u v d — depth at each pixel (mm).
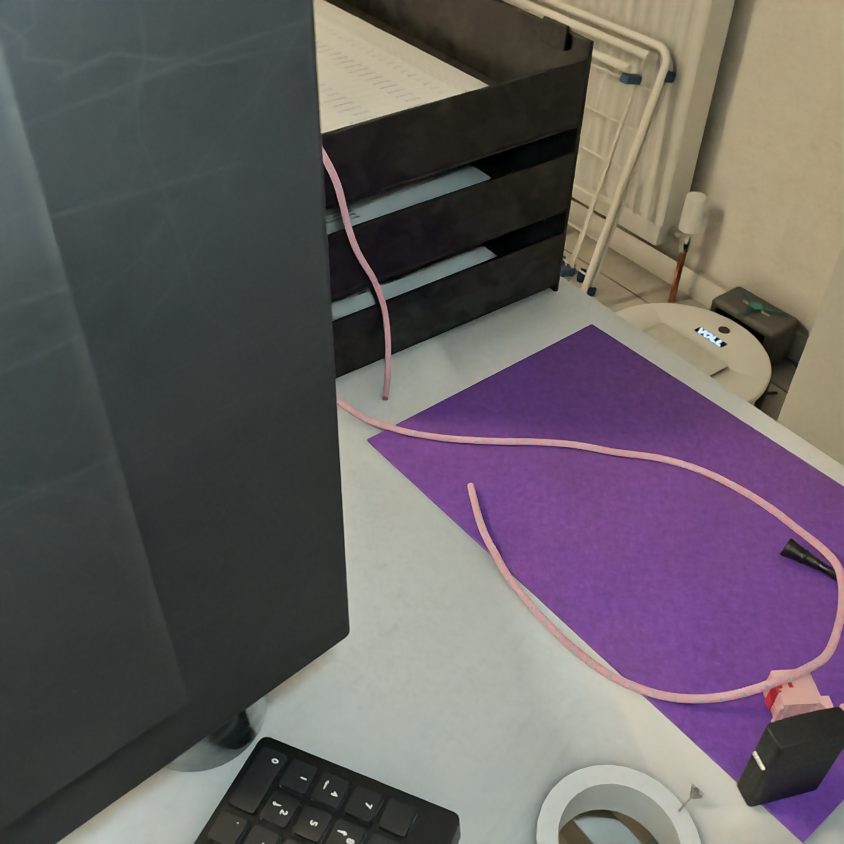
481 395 648
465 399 645
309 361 253
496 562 533
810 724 401
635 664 487
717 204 1883
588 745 454
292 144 211
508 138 619
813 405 1489
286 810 416
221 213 207
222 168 201
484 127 601
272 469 266
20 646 198
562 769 445
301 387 257
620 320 723
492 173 737
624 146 1901
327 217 679
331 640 342
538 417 632
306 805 418
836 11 1528
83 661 214
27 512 180
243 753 448
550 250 715
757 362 1719
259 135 203
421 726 460
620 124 1792
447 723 462
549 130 639
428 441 612
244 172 206
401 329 663
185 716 302
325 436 275
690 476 592
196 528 257
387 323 642
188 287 212
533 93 610
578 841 1134
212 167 199
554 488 582
